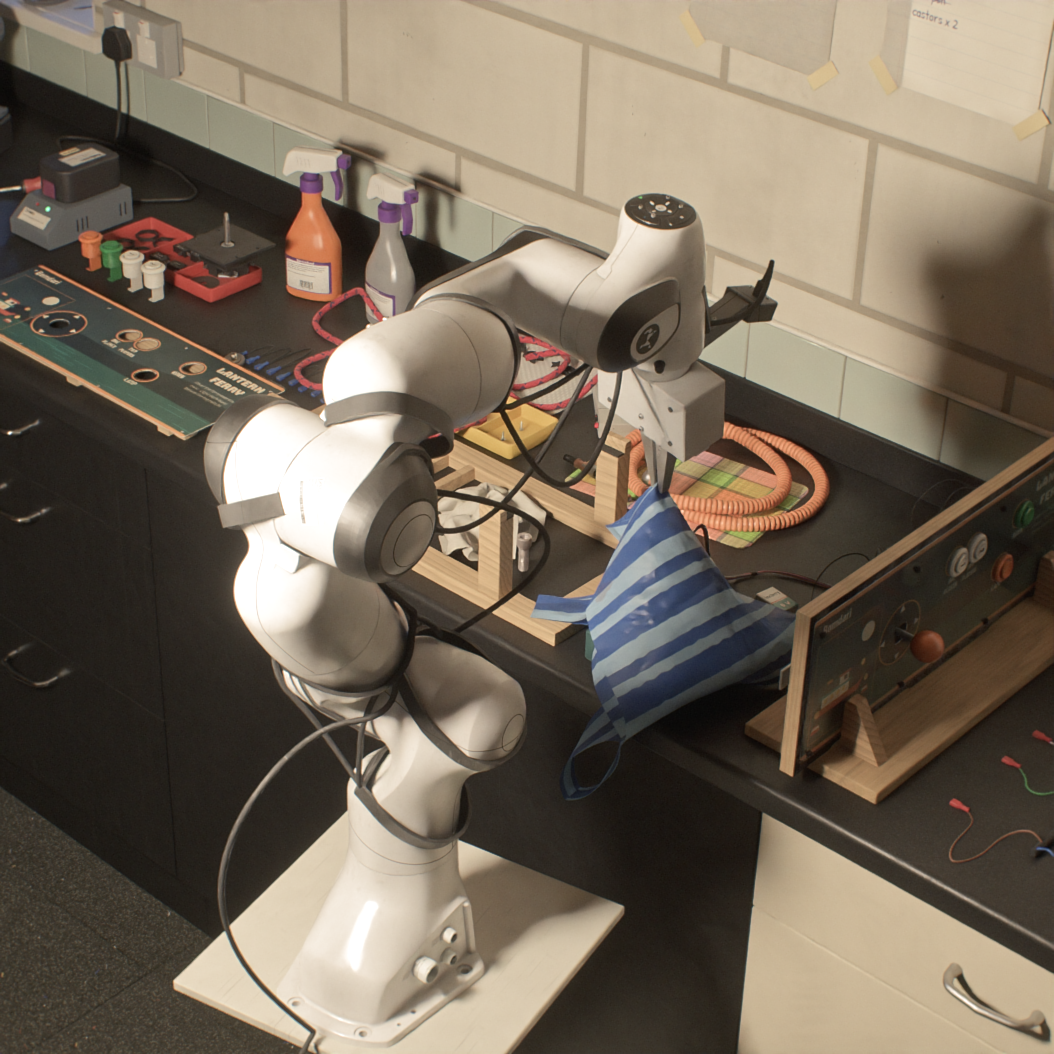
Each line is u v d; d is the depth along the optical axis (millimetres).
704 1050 2621
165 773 3225
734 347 2948
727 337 2950
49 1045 3241
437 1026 2262
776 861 2406
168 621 3056
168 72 3486
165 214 3472
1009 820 2306
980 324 2677
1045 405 2659
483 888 2437
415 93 3181
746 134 2805
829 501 2818
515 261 2165
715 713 2445
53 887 3522
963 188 2617
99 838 3553
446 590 2629
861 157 2700
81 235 3264
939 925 2276
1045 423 2669
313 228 3184
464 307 1983
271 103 3404
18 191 3528
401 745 2140
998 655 2524
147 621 3094
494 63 3054
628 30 2869
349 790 2236
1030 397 2669
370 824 2217
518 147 3086
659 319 2149
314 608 1919
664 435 2322
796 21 2684
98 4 3598
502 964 2339
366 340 1899
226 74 3451
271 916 2391
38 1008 3302
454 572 2629
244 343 3127
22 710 3449
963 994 2246
